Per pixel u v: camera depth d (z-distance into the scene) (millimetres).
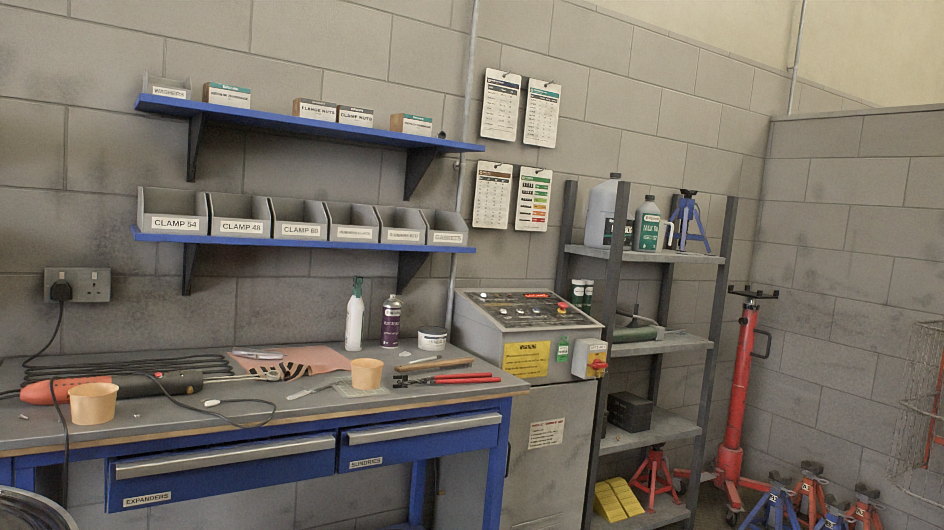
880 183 2750
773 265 3181
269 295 1916
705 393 2687
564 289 2532
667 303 2901
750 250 3275
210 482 1344
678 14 2729
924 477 2579
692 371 3147
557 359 2120
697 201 2979
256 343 1914
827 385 2932
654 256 2368
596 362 2129
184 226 1525
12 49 1490
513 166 2340
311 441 1434
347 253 2037
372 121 1873
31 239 1564
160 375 1389
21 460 1160
